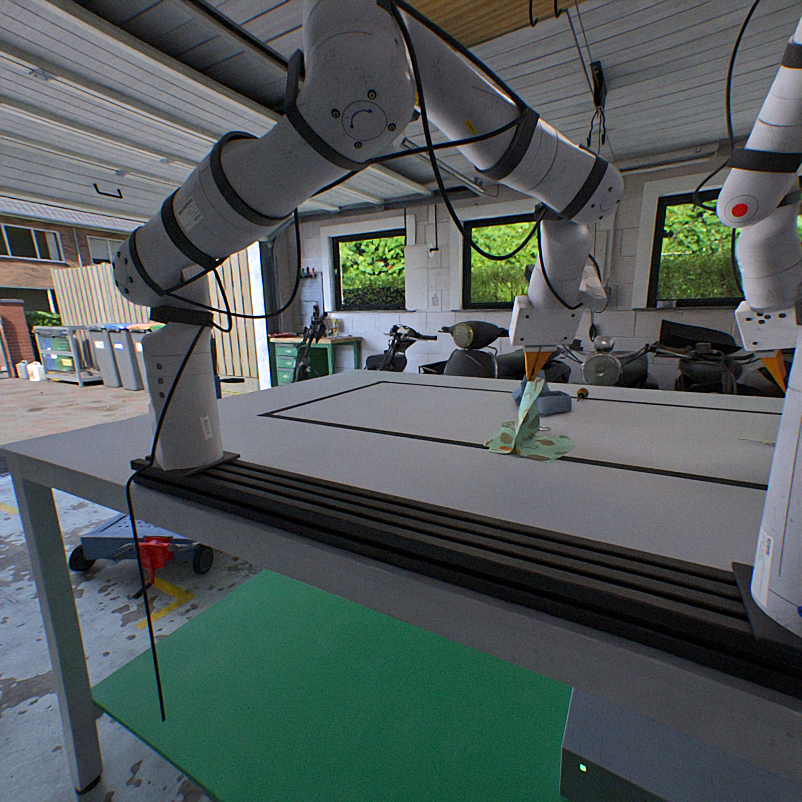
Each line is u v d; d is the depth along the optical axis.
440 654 1.215
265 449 0.880
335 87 0.332
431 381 1.674
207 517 0.608
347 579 0.510
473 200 3.882
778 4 1.668
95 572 2.029
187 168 2.917
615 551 0.424
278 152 0.388
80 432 1.024
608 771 0.810
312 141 0.371
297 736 0.991
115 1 1.579
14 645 1.615
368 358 4.137
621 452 0.832
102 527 2.074
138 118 2.253
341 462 0.800
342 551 0.504
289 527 0.544
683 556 0.485
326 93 0.336
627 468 0.749
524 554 0.421
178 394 0.624
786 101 0.525
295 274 5.111
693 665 0.340
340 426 1.046
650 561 0.409
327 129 0.361
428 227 4.151
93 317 8.072
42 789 1.147
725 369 2.074
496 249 5.963
